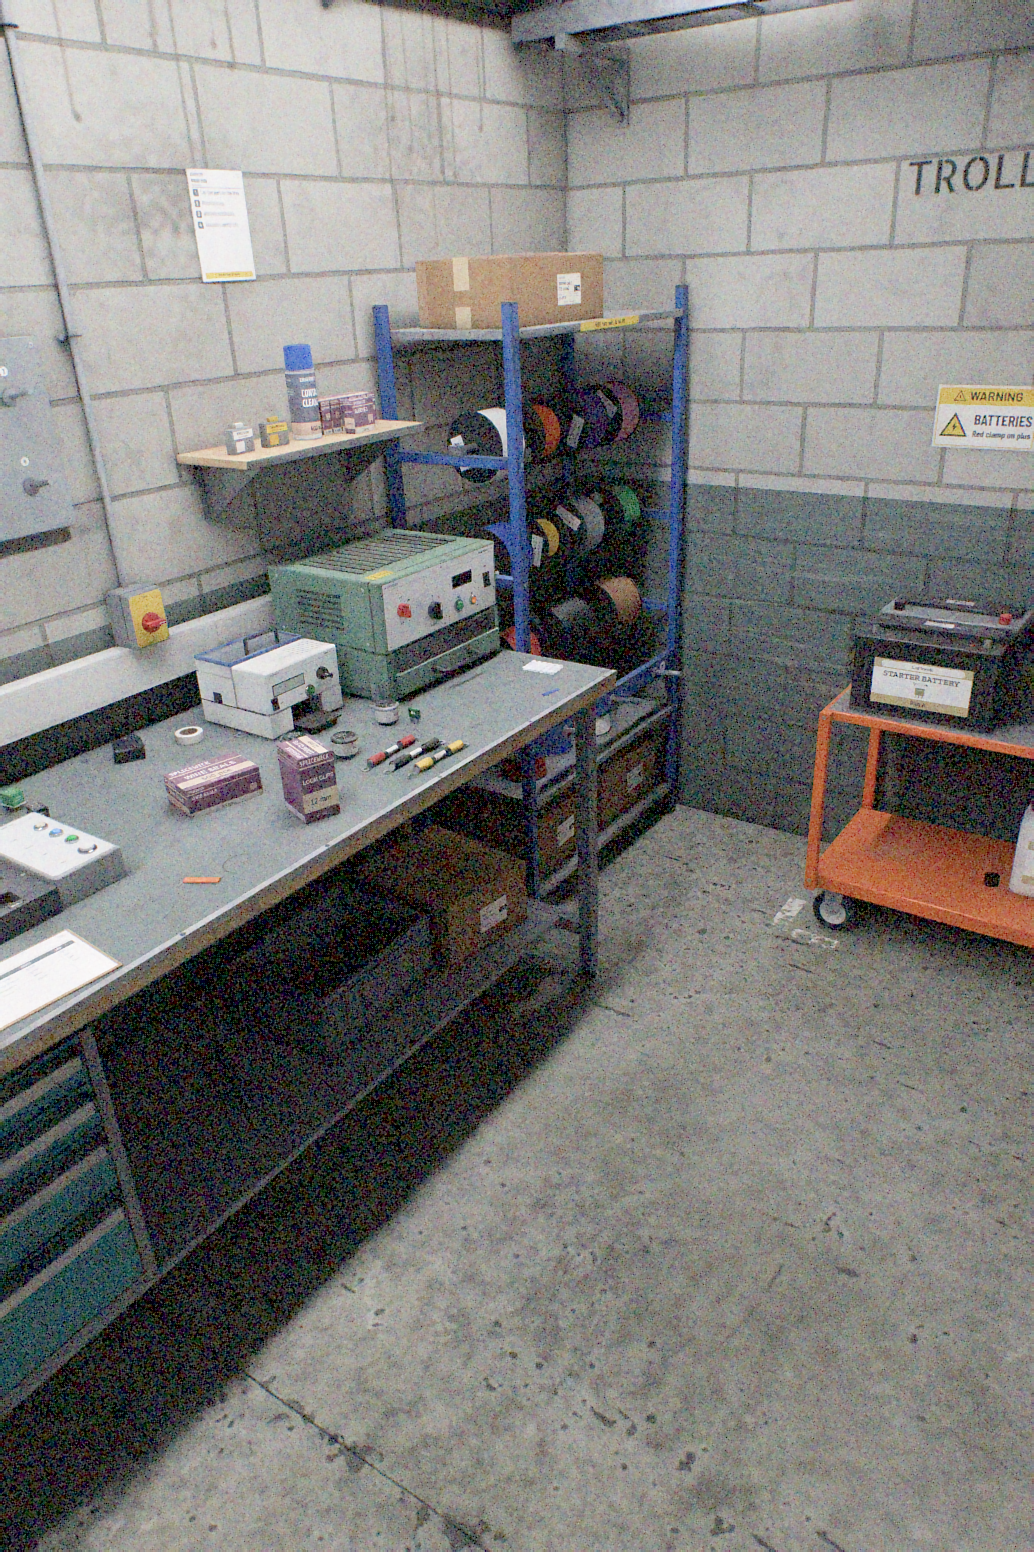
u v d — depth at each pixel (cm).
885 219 276.5
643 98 299.7
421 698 246.9
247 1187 210.0
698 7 254.1
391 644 237.6
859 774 340.7
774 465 318.2
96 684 220.5
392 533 272.7
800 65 274.2
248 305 237.0
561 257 263.1
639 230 314.7
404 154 265.6
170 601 237.1
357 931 281.0
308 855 182.7
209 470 234.2
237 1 218.4
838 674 331.9
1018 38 246.6
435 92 269.6
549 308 264.2
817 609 327.7
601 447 349.3
